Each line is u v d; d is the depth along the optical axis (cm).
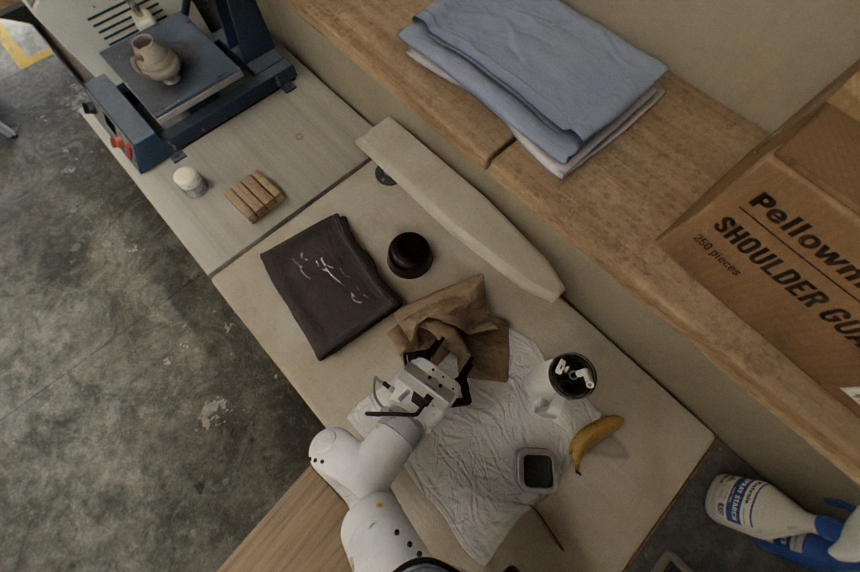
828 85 27.9
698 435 76.4
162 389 163.2
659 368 78.8
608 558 68.6
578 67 34.9
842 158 20.1
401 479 73.1
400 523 42.6
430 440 75.5
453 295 76.4
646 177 34.0
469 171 83.7
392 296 83.5
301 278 84.4
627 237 31.8
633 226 32.2
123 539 143.2
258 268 89.0
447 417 77.2
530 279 72.7
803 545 61.2
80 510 146.5
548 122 33.4
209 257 89.9
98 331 172.3
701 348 29.9
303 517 72.6
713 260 27.7
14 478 150.4
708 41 35.0
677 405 78.5
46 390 162.7
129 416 159.2
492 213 78.0
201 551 142.0
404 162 82.5
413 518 70.7
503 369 79.9
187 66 95.5
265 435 156.9
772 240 23.3
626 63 35.5
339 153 101.4
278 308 85.4
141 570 139.7
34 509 146.5
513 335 83.5
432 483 72.7
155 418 158.9
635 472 73.8
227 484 150.2
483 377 79.5
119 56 96.6
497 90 33.7
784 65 32.1
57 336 171.3
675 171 34.3
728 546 70.6
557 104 33.6
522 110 33.1
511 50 36.0
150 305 177.0
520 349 82.4
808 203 20.6
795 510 57.8
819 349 25.3
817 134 20.7
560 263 80.6
